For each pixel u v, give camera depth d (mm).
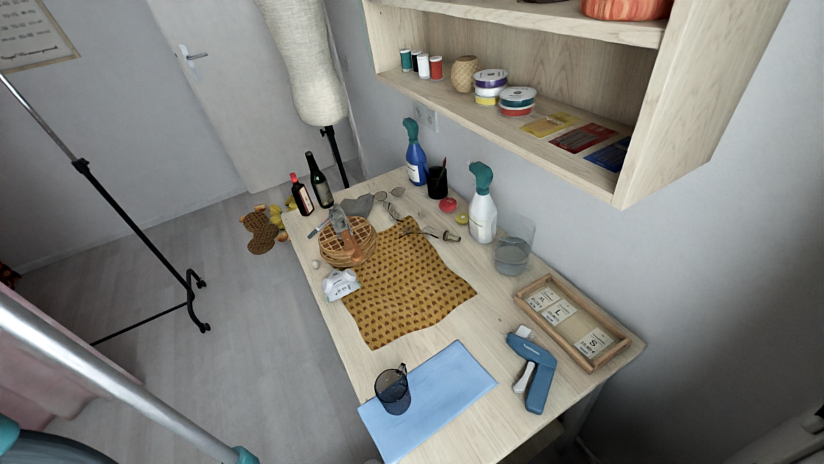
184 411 1610
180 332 1963
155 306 2141
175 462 1448
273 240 2451
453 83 821
